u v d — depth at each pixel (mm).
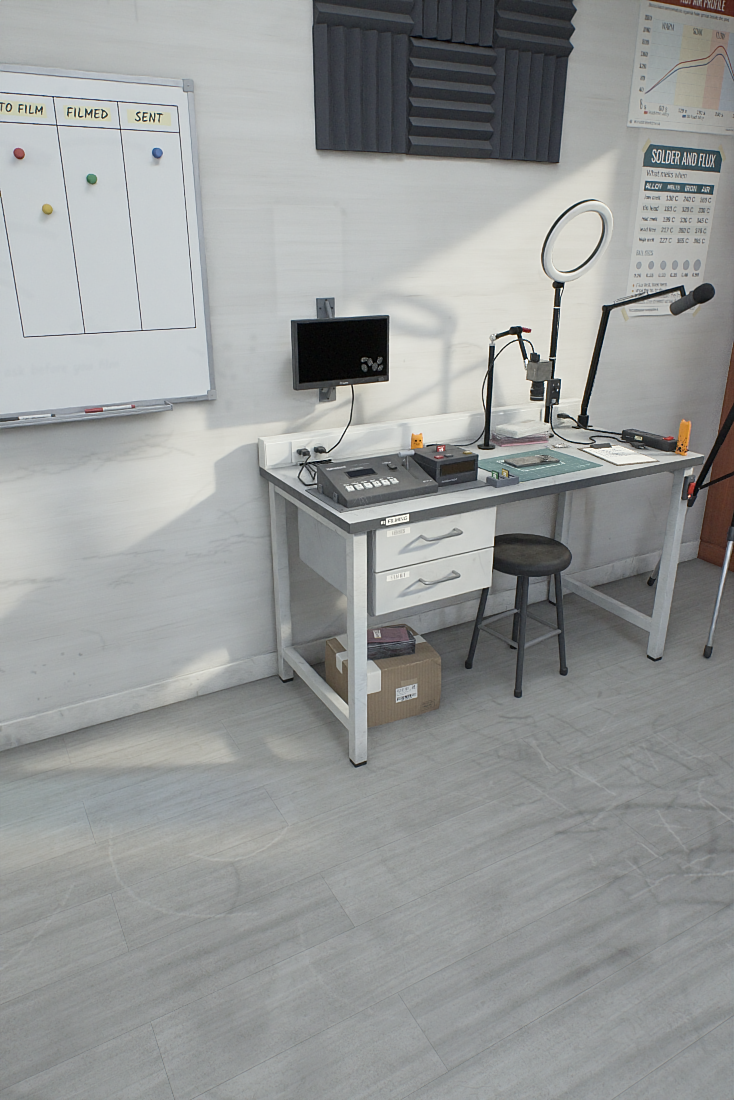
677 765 2195
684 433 2436
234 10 1949
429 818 1998
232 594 2494
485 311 2615
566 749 2266
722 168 2929
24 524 2107
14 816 2012
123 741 2314
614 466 2346
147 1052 1423
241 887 1786
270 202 2148
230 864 1853
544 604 3175
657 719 2406
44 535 2143
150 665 2434
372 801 2060
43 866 1850
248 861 1862
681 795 2076
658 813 2011
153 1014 1493
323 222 2240
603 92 2561
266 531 2480
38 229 1880
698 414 3324
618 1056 1411
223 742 2307
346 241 2293
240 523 2426
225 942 1646
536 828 1961
